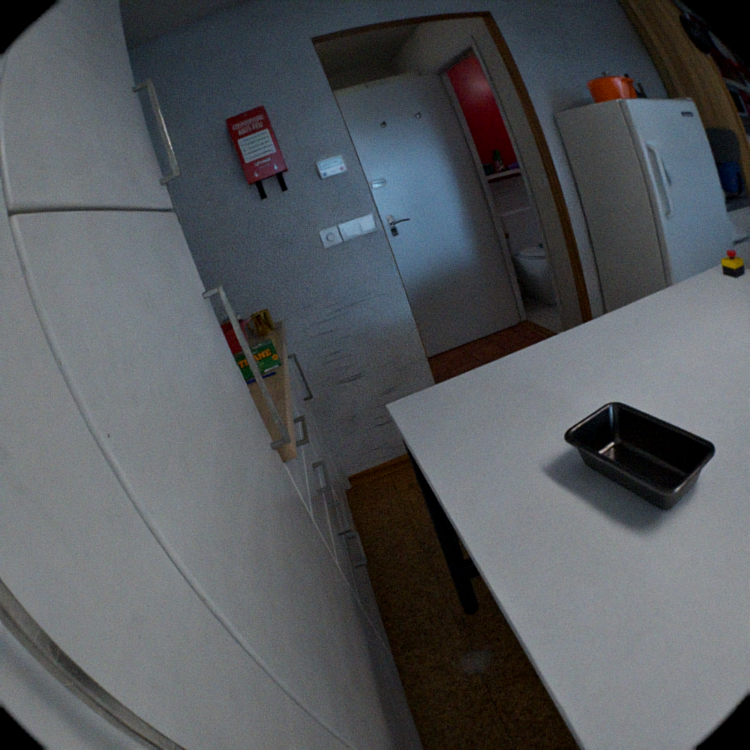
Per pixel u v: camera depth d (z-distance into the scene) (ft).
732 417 2.147
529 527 2.172
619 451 2.385
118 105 1.786
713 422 2.204
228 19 5.147
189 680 0.821
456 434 3.188
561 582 1.786
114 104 1.717
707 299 3.569
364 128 9.827
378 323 7.115
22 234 0.800
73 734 0.358
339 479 7.086
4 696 0.256
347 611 3.066
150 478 1.151
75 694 0.363
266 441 2.923
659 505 1.848
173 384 1.625
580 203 7.040
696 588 1.386
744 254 5.821
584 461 2.365
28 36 0.618
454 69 11.464
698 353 2.887
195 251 6.303
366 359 7.257
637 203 5.537
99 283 1.221
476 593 5.012
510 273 11.566
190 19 4.921
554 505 2.239
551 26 5.873
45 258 0.906
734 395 2.297
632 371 3.056
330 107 5.969
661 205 5.098
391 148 10.071
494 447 2.897
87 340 1.050
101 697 0.387
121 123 1.799
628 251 6.278
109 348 1.175
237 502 1.831
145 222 1.881
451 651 4.365
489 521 2.321
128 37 4.465
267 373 4.728
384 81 10.258
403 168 10.267
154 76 5.264
